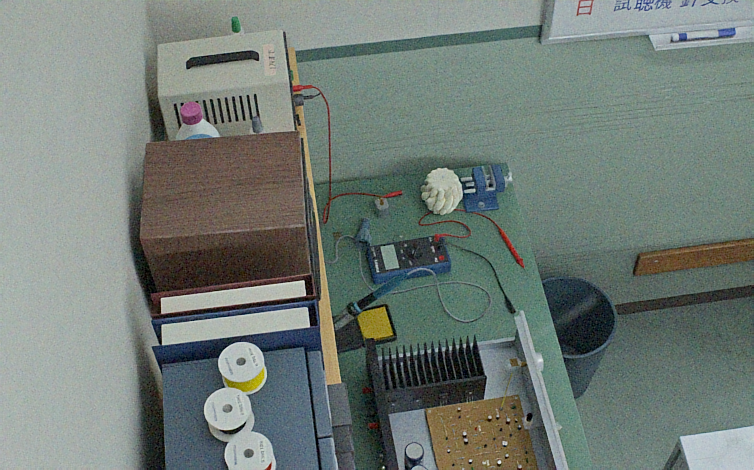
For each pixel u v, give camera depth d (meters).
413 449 1.836
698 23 2.063
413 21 1.975
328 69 2.046
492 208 2.250
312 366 1.256
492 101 2.186
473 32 2.019
